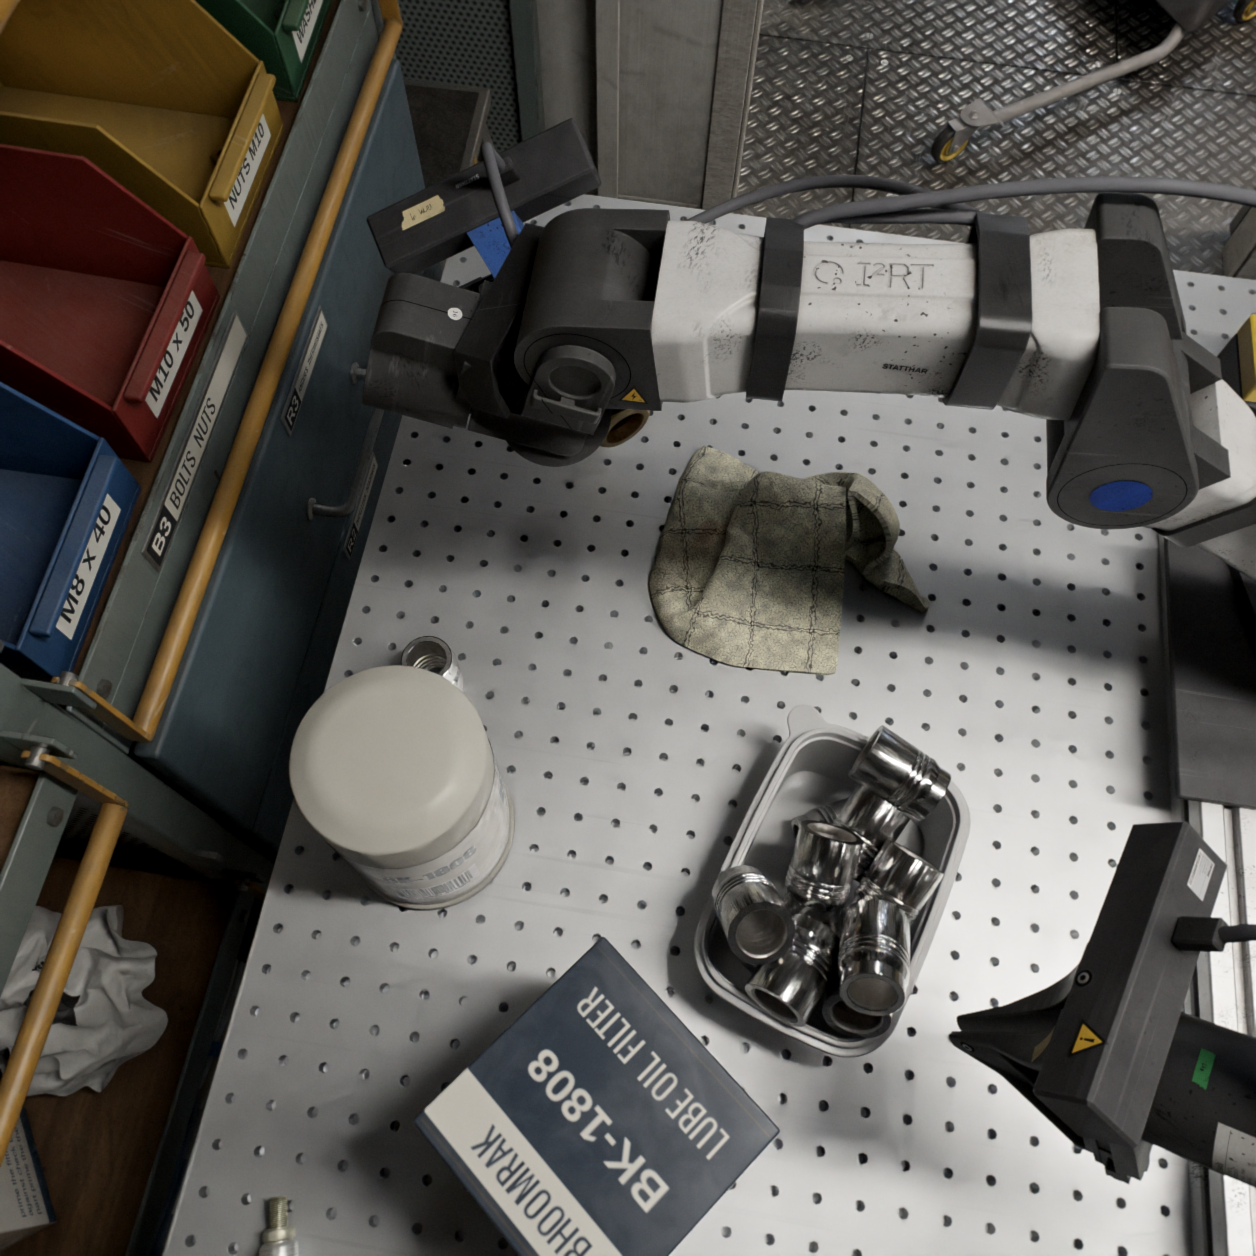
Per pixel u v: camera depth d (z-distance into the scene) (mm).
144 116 886
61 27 833
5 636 703
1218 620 757
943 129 2109
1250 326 853
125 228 765
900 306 450
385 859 576
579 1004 515
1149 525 542
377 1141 661
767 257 461
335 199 912
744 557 790
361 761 575
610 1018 513
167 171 863
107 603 706
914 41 2204
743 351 471
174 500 763
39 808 660
